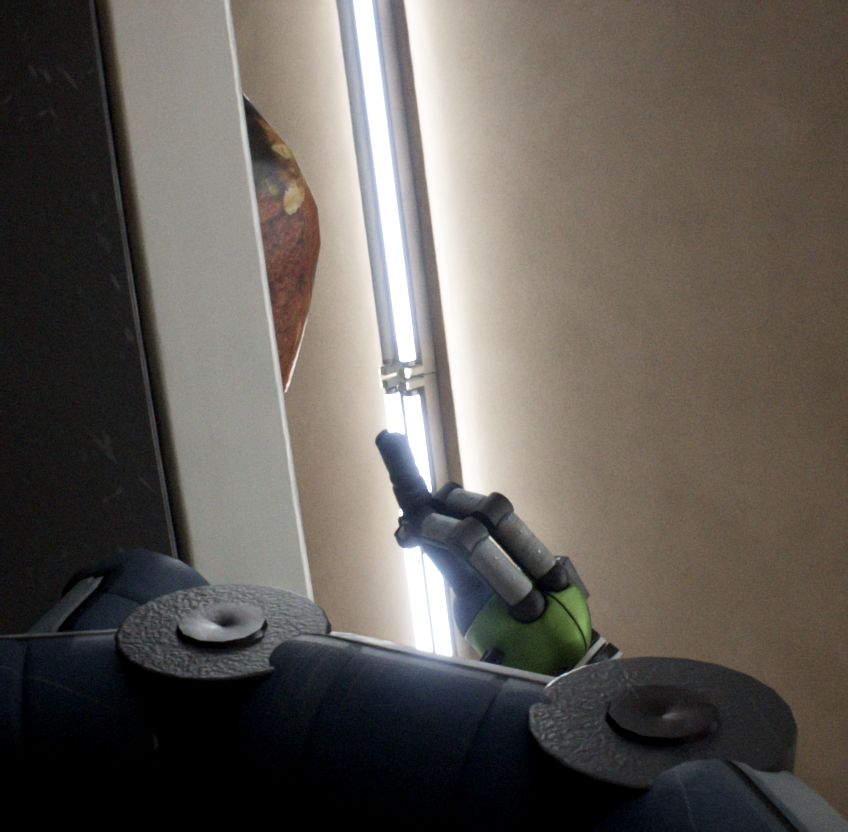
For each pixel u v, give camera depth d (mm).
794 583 3202
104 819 107
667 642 3533
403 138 3815
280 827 103
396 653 106
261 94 4265
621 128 3286
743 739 93
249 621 111
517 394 3738
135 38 271
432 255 3862
